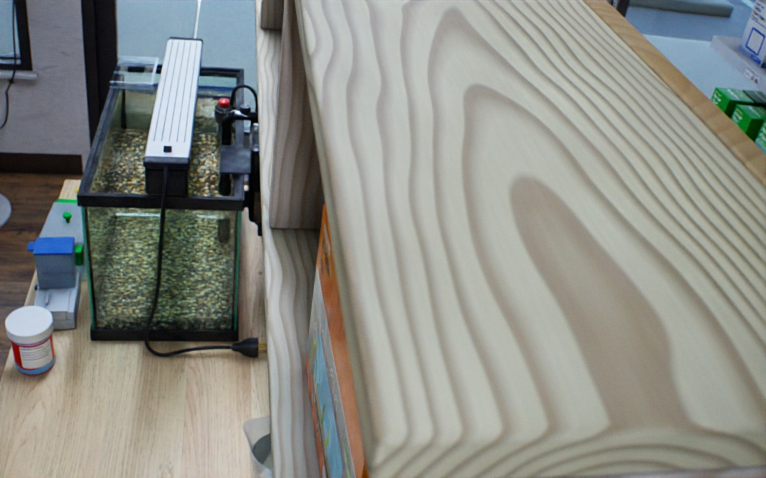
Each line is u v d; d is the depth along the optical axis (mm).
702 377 221
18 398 1278
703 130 359
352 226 257
